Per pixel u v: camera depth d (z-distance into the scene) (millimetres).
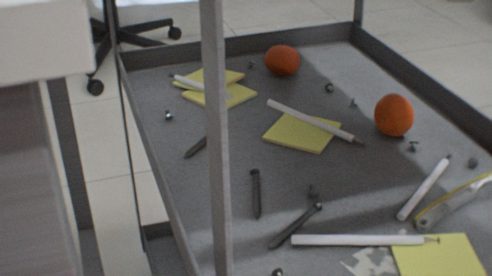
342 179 658
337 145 720
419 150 707
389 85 861
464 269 524
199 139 737
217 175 309
